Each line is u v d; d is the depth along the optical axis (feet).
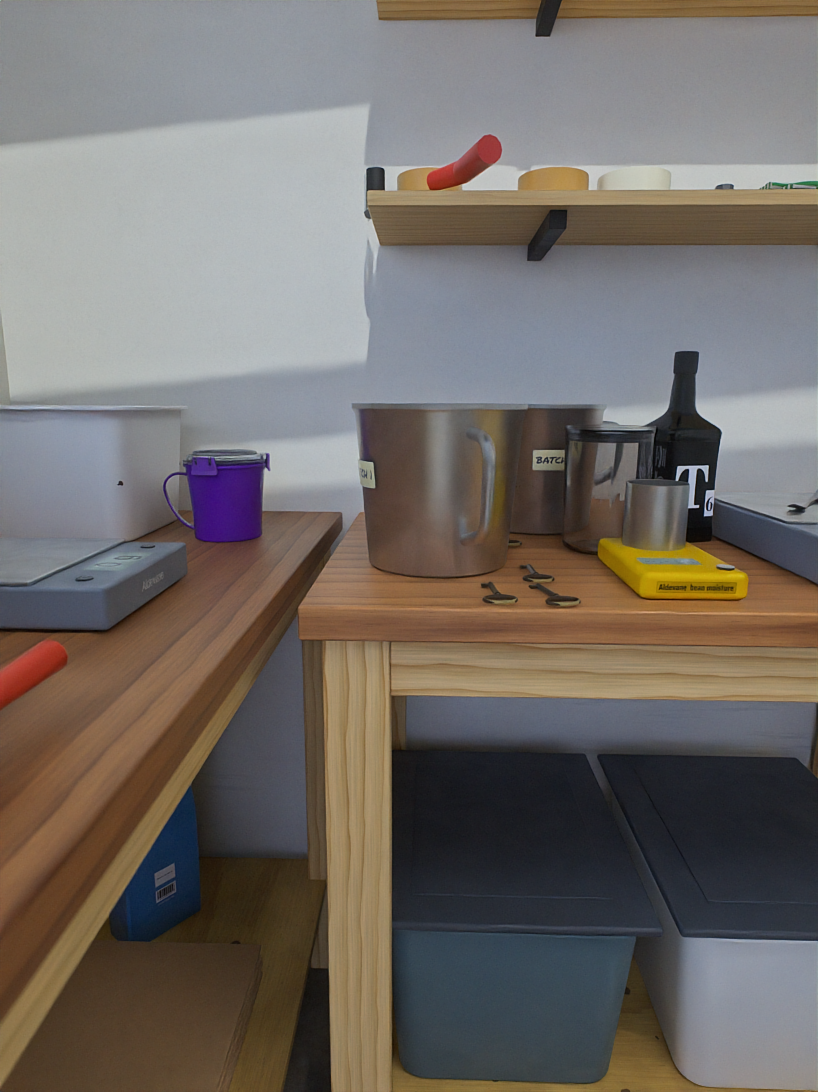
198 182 3.794
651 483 2.773
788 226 3.375
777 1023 2.882
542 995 2.878
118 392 4.033
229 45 3.656
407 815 3.461
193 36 3.653
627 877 3.016
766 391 3.927
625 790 3.695
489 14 3.547
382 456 2.512
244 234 3.841
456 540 2.521
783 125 3.656
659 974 3.229
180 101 3.716
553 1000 2.883
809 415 3.946
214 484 3.121
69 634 1.927
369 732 2.352
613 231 3.490
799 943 2.719
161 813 1.602
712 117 3.658
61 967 1.167
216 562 2.802
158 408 3.280
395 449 2.468
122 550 2.389
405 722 4.168
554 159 3.720
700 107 3.650
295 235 3.834
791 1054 2.926
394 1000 2.990
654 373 3.925
